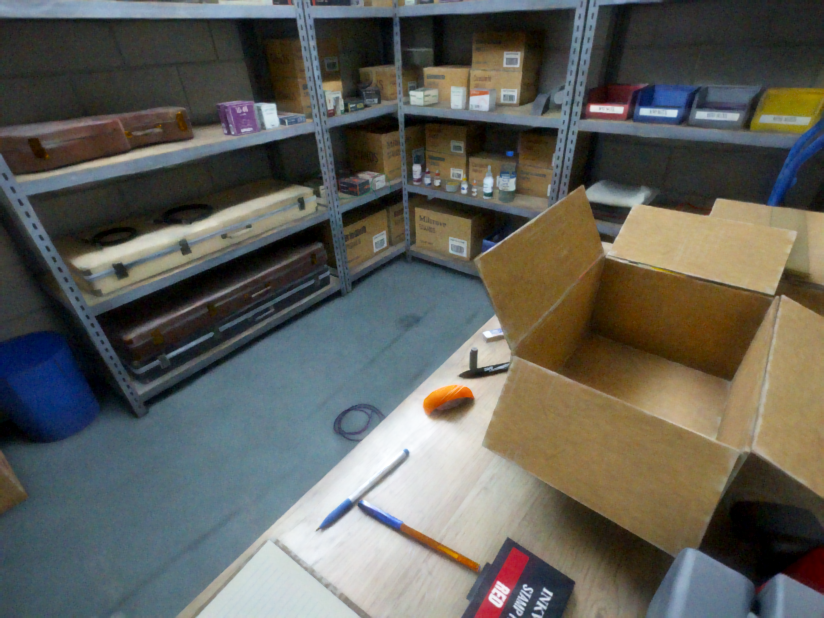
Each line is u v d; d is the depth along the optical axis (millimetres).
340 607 402
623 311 680
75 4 1258
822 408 408
